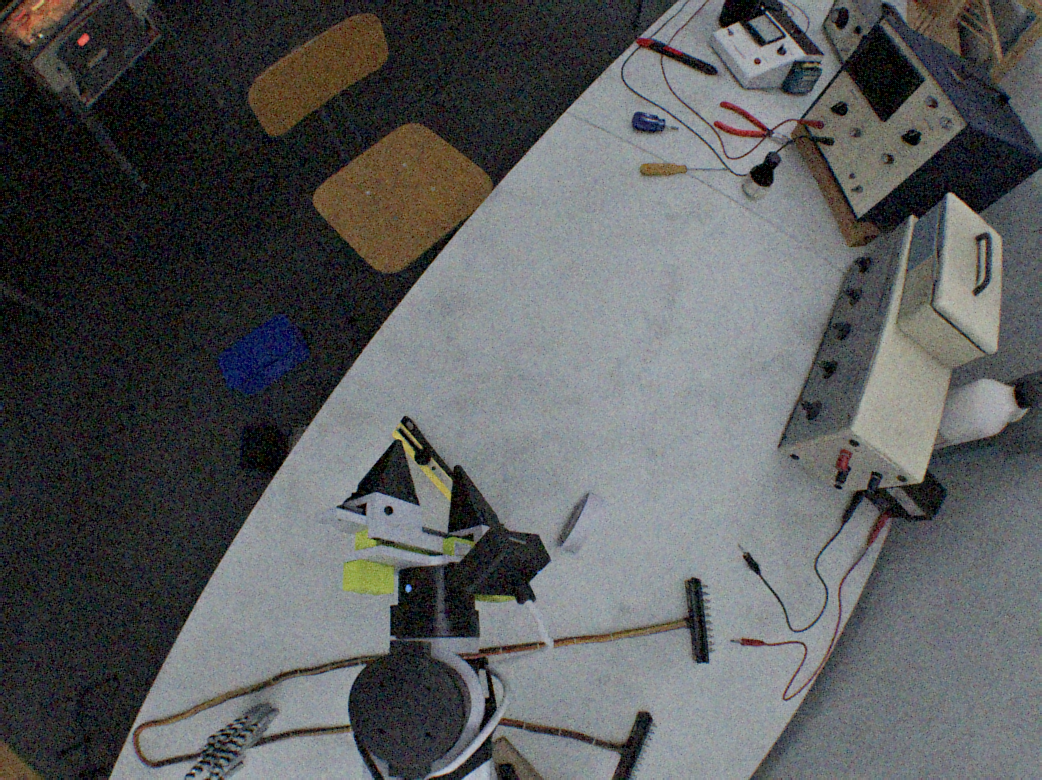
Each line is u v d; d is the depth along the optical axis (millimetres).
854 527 561
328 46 842
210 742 381
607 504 574
